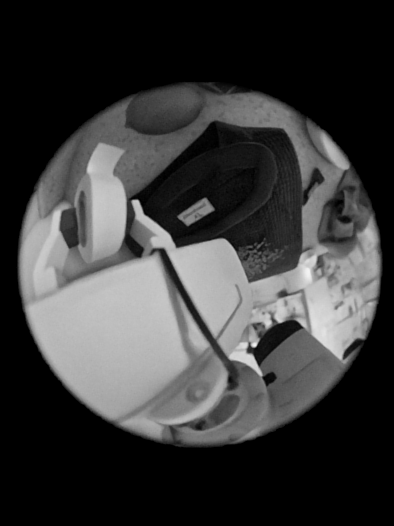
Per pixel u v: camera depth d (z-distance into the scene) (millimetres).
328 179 57
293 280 837
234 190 82
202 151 74
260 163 53
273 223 107
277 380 54
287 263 178
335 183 53
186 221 109
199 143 67
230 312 69
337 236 110
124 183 98
